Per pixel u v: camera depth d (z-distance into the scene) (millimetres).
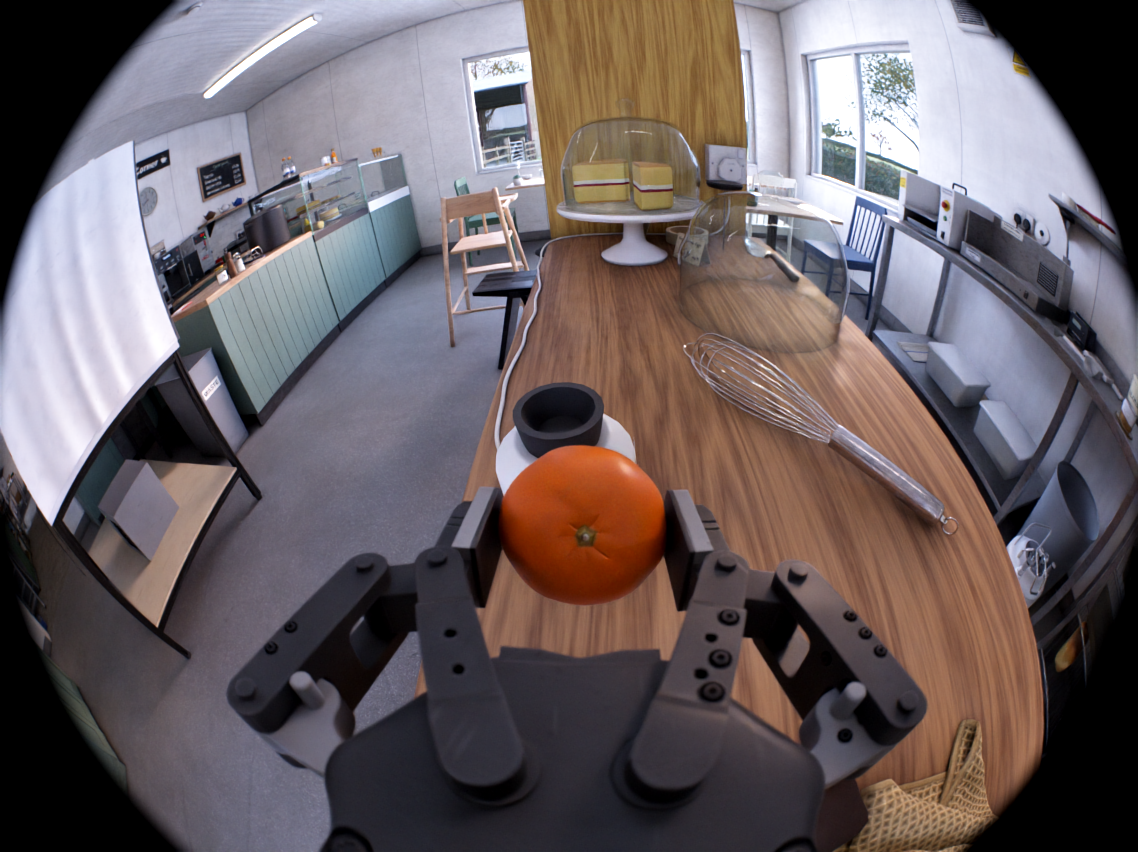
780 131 3099
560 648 222
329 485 1612
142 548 926
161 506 1099
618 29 553
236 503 1547
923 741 112
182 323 1541
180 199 2244
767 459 321
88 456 554
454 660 60
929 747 105
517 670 65
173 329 1000
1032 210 602
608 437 250
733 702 56
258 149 3145
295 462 1752
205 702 738
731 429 353
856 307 2544
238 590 1166
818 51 1897
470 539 105
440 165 3637
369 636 89
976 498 239
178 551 1028
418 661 1017
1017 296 701
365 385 2224
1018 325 977
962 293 1417
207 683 807
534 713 56
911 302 1971
